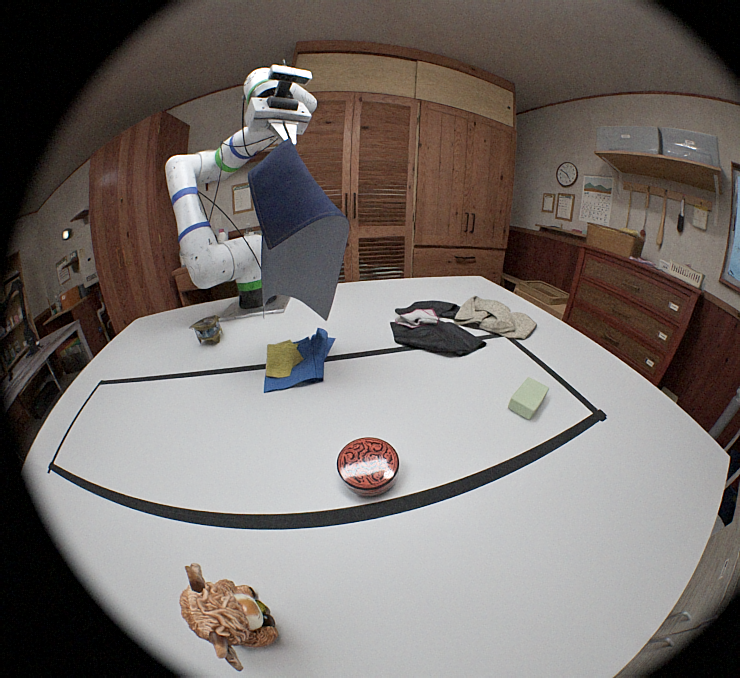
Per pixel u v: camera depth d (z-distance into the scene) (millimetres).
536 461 287
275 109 256
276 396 383
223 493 202
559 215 1709
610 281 1077
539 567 151
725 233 424
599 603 81
